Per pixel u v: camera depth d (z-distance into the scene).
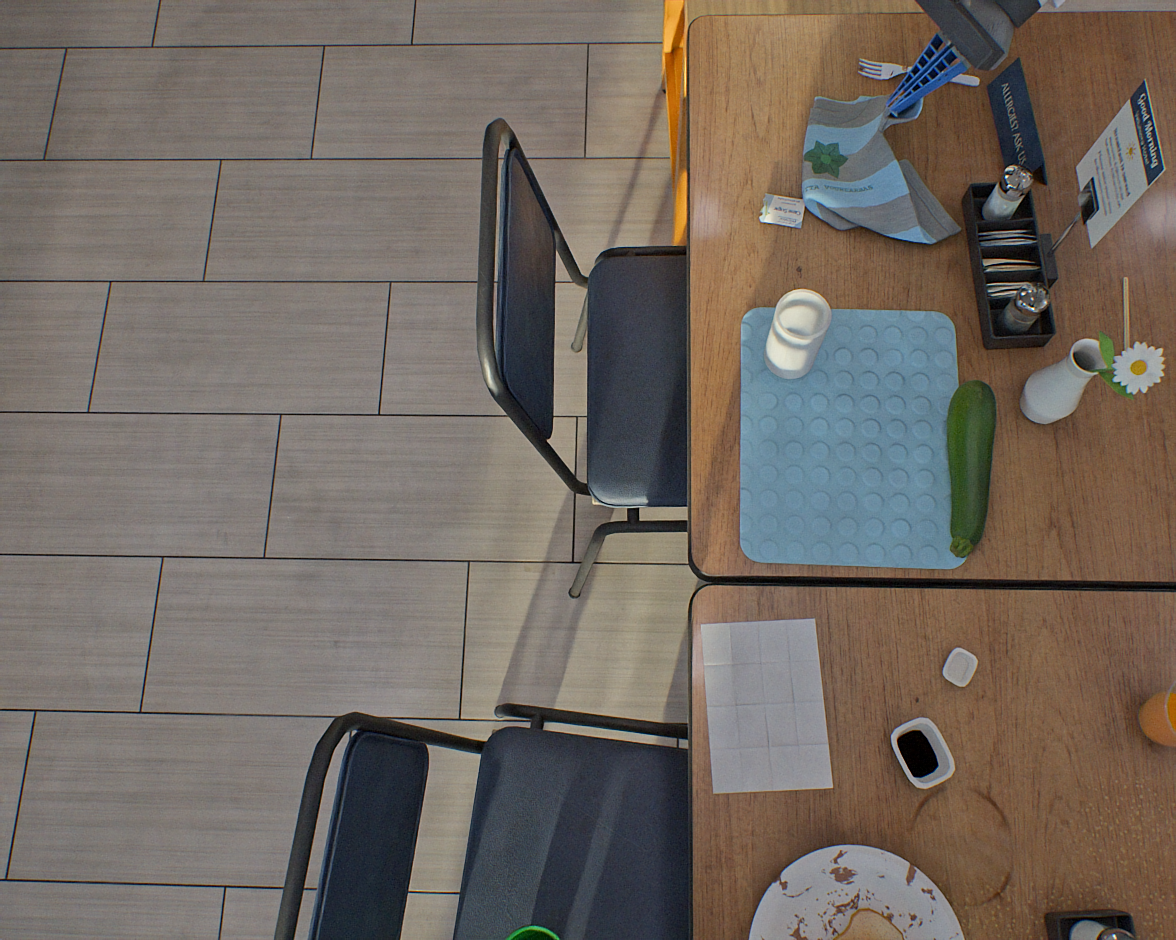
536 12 2.297
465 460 1.998
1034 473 1.172
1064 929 1.031
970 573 1.142
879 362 1.216
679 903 1.326
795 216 1.275
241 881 1.791
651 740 1.832
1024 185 1.181
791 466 1.184
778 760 1.093
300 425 2.033
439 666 1.885
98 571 1.964
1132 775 1.074
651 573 1.919
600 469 1.505
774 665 1.122
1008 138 1.282
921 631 1.126
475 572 1.933
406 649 1.897
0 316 2.131
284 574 1.947
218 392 2.061
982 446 1.135
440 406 2.033
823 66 1.341
